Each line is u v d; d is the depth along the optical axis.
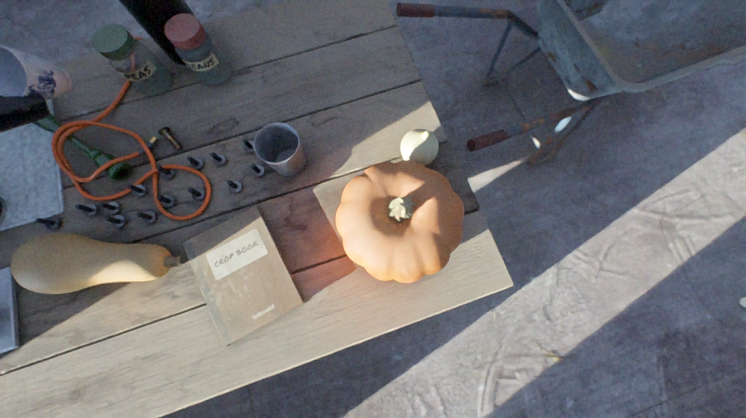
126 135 0.614
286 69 0.652
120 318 0.528
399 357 1.238
